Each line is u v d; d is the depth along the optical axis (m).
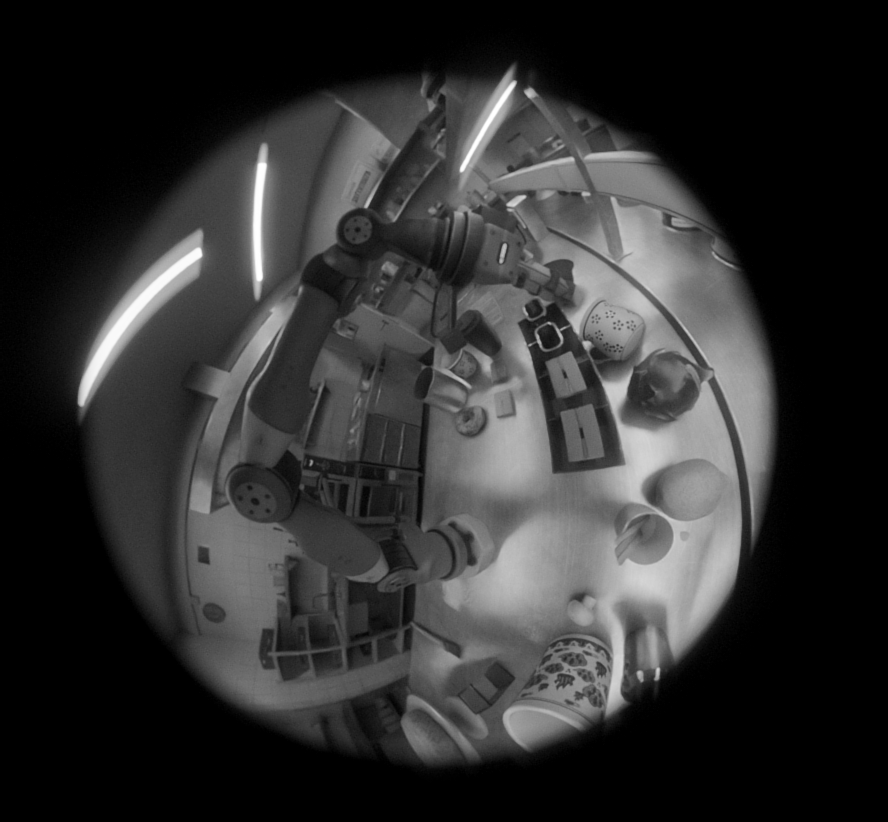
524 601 0.171
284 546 1.199
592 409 0.135
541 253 0.324
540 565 0.187
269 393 0.083
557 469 0.209
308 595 1.104
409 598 1.426
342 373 2.249
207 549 0.578
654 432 0.112
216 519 0.788
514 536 0.248
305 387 0.110
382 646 1.013
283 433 0.096
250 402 0.078
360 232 0.067
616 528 0.112
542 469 0.252
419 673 0.192
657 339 0.107
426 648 0.242
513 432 0.325
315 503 0.138
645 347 0.127
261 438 0.083
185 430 0.734
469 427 0.390
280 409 0.089
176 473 0.569
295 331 0.089
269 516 0.087
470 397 0.462
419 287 2.564
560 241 0.262
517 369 0.352
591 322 0.165
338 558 0.123
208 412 0.956
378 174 0.653
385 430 1.751
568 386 0.164
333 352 2.212
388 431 1.783
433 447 0.539
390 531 0.380
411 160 0.598
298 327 0.089
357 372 2.414
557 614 0.119
